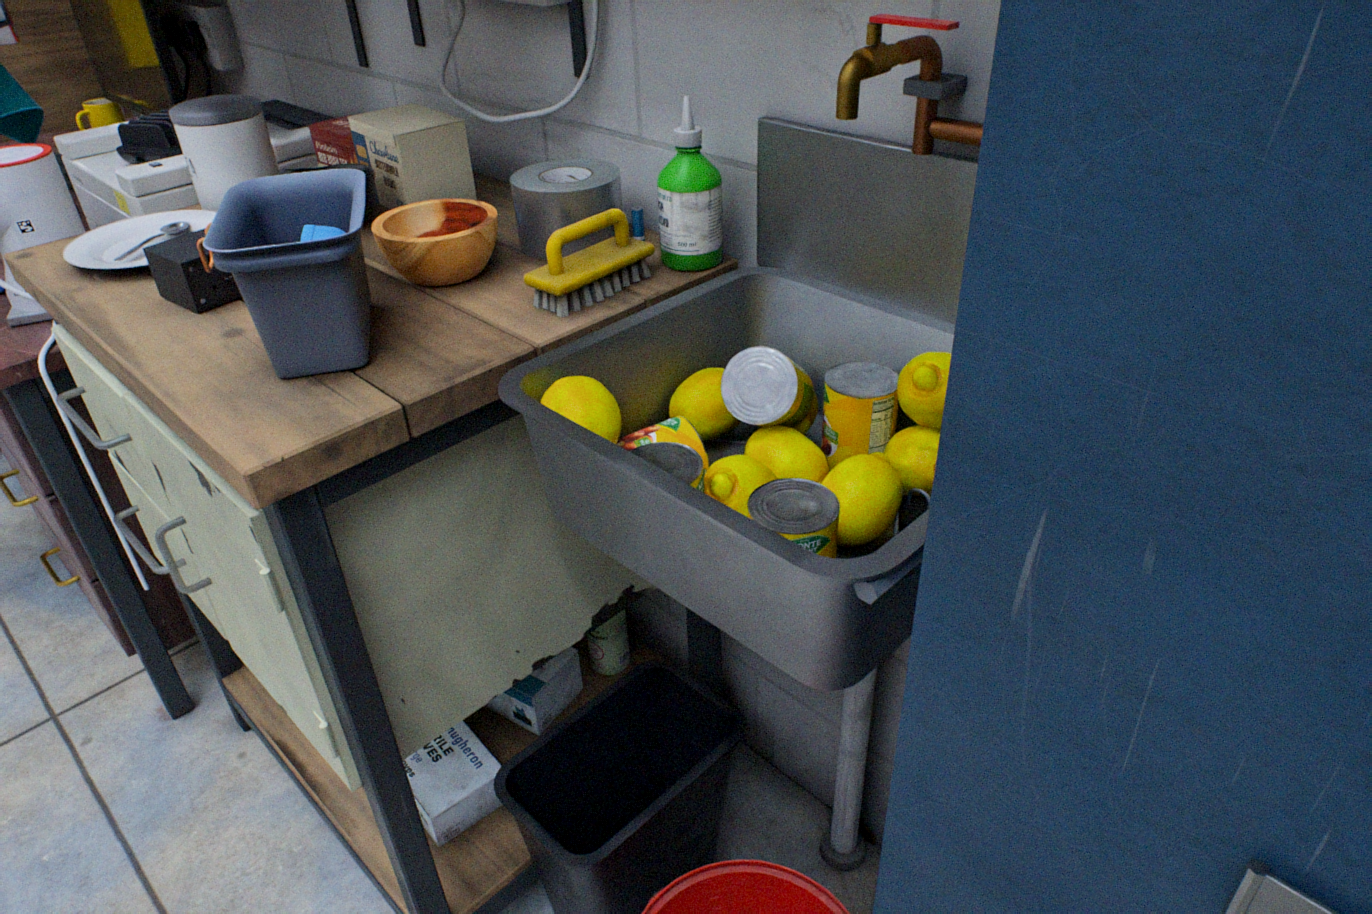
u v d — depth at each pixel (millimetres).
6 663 1850
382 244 1023
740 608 750
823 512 758
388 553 968
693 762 1325
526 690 1436
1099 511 377
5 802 1577
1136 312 332
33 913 1409
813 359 1052
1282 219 288
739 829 1482
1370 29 254
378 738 1003
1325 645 333
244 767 1618
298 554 845
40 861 1481
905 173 896
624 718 1290
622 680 1273
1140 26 292
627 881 1154
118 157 1526
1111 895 464
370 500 927
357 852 1326
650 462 826
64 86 2390
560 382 870
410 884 1134
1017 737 465
